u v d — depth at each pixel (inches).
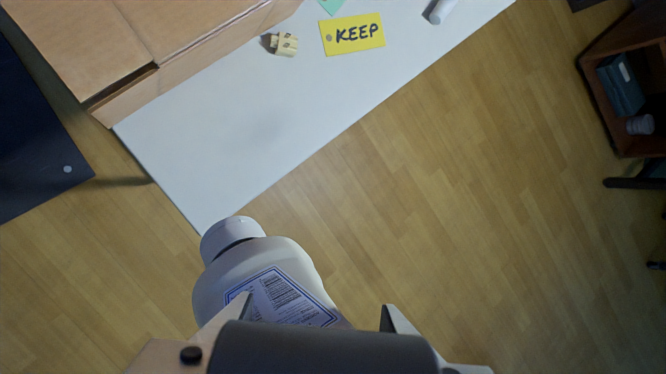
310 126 22.99
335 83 23.45
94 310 45.34
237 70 21.36
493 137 65.44
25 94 41.67
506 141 66.48
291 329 3.84
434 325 62.63
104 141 45.06
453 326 63.99
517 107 67.06
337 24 23.28
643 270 81.51
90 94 13.41
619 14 75.69
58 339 44.11
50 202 43.37
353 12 23.69
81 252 44.65
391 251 59.30
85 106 44.23
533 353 70.81
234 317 6.45
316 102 23.06
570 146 72.08
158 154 20.11
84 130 44.30
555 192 71.11
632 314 80.76
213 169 21.10
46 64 42.70
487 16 27.33
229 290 8.23
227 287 8.29
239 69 21.40
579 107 72.60
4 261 42.00
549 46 69.28
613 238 77.61
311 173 54.19
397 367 3.47
